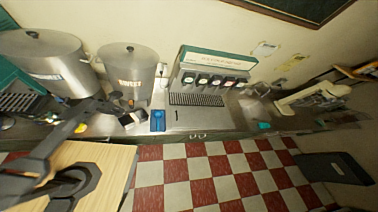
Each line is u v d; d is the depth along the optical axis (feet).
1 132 2.156
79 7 1.923
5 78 1.856
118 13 2.044
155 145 5.341
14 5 1.833
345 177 4.911
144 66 1.753
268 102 4.722
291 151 6.968
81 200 1.873
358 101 5.308
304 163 6.185
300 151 7.153
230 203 4.652
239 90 4.688
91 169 2.117
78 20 2.091
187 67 2.508
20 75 2.069
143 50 1.945
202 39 2.627
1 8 1.740
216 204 4.525
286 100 4.434
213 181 5.000
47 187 1.359
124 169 2.255
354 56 3.555
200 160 5.402
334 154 5.270
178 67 2.615
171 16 2.154
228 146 6.186
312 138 6.668
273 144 6.973
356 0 2.101
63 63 1.623
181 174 4.871
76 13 1.994
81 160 2.185
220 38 2.641
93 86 2.338
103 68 3.170
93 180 2.033
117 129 2.678
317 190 5.846
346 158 5.411
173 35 2.487
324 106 5.601
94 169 2.127
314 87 3.715
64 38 1.666
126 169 2.262
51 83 1.834
